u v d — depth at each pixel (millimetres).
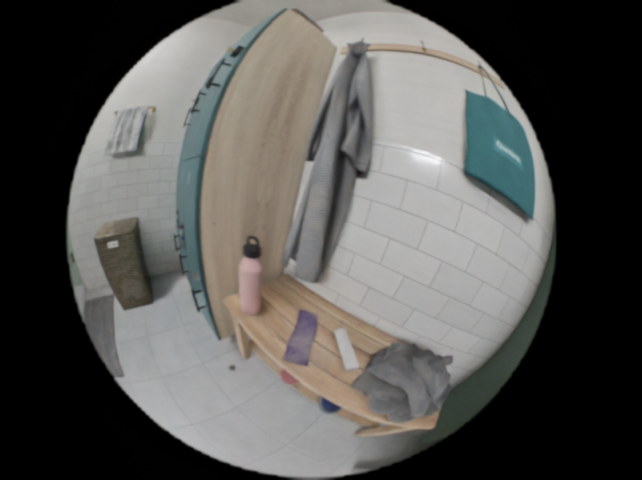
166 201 806
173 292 801
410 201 412
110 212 367
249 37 171
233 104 298
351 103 360
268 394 434
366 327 509
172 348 430
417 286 421
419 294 417
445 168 320
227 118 311
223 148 350
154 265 820
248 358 608
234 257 530
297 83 403
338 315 558
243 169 434
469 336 265
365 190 497
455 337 309
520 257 138
